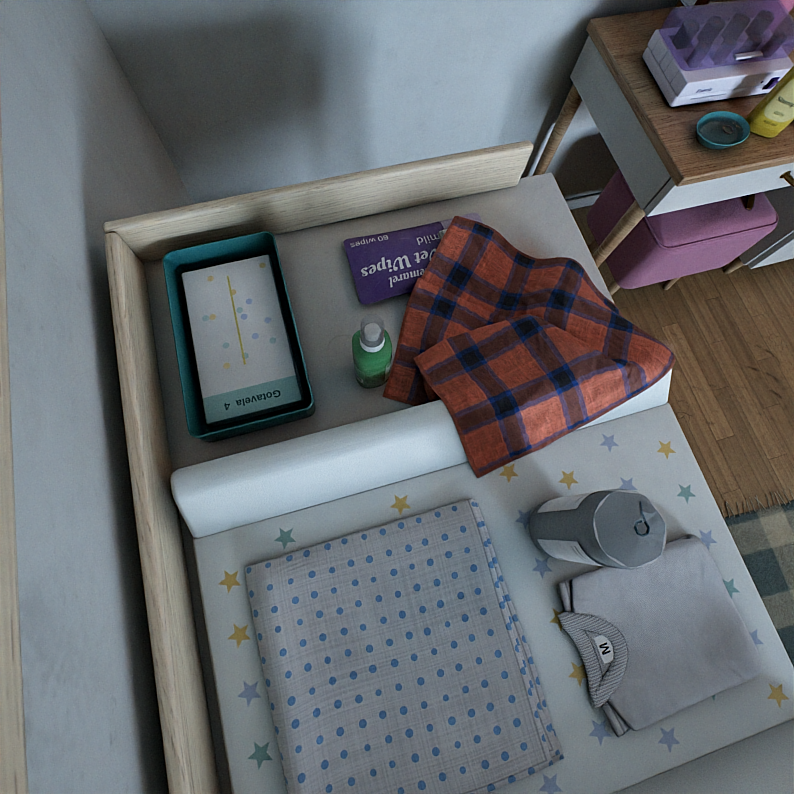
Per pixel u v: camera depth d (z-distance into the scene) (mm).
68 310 455
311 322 581
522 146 592
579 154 1477
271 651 434
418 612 459
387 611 458
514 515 499
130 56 840
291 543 479
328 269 606
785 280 1713
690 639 461
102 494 432
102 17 771
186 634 439
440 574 471
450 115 1183
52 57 564
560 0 970
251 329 549
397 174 572
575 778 427
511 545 489
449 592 466
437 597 464
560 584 471
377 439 478
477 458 511
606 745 437
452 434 494
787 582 1370
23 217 417
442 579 470
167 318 573
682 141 908
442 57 1020
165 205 924
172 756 373
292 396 526
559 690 449
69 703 321
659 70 931
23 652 293
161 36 823
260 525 483
